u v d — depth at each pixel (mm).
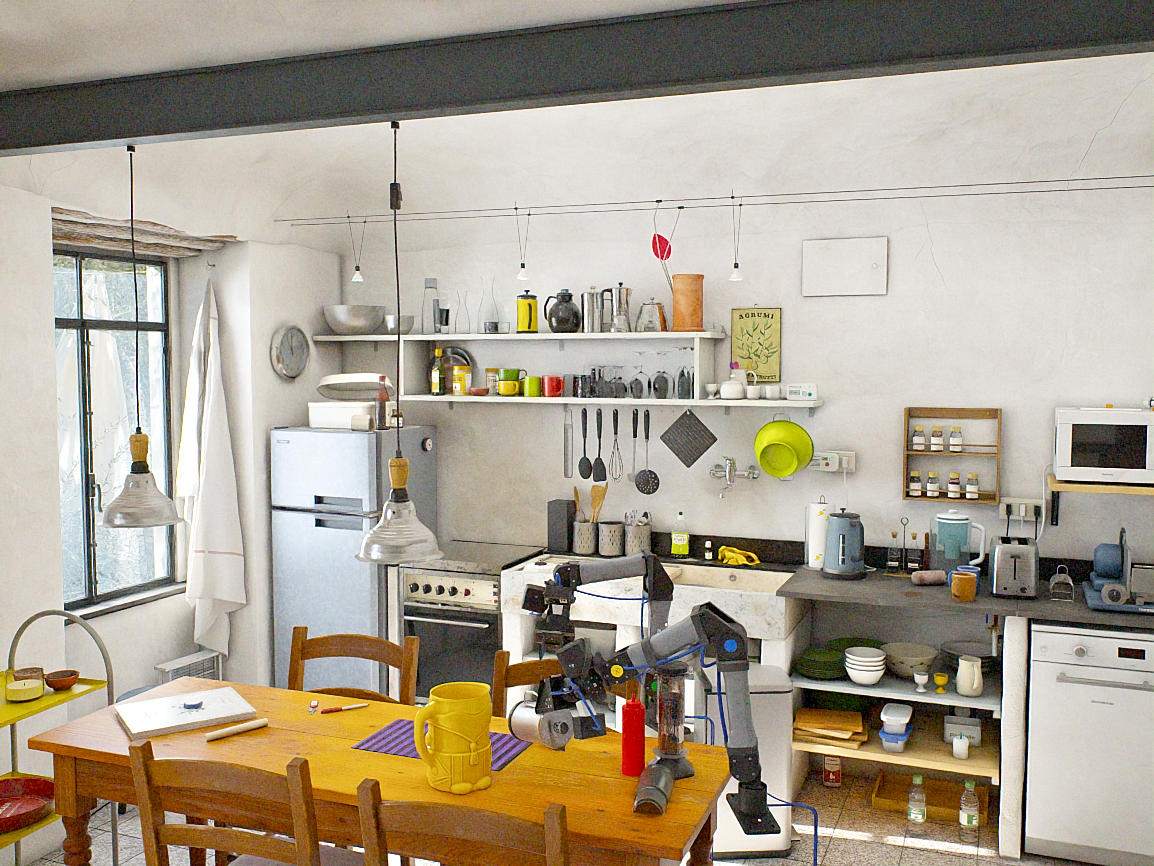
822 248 4347
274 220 4743
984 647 4149
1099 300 3980
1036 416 4087
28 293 3603
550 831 1989
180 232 4285
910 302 4239
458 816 2035
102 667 4357
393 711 2906
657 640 2231
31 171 3586
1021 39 2014
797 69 2165
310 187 4750
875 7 2104
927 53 2075
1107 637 3515
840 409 4370
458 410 5059
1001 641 4186
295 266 4936
